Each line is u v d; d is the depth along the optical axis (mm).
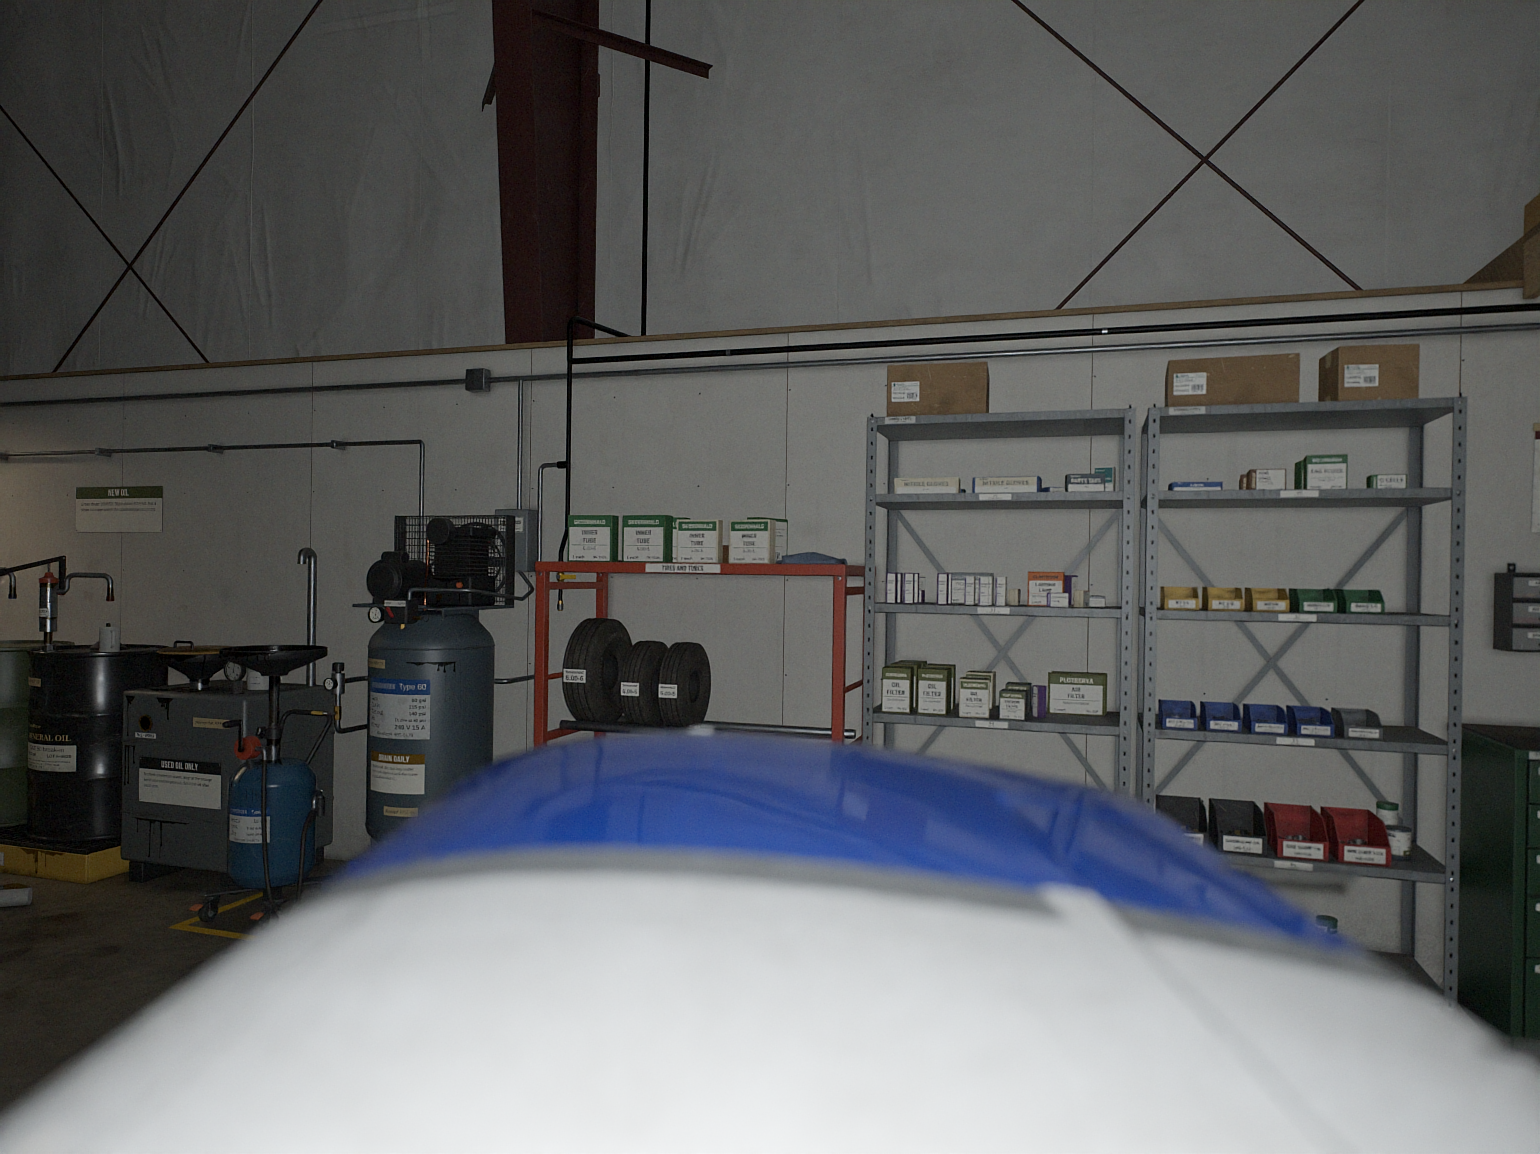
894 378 3726
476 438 4706
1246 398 3359
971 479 4024
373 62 5875
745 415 4310
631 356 4406
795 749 1330
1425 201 4277
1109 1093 589
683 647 3988
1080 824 1157
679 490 4401
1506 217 4187
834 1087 561
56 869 4549
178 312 6292
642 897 810
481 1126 509
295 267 6032
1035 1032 650
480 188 5665
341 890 893
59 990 3370
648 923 760
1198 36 4544
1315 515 3657
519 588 4637
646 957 704
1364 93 4341
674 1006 637
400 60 5822
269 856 4012
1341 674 3631
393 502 4843
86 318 6535
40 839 4633
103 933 3900
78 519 5440
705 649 4364
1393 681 3582
